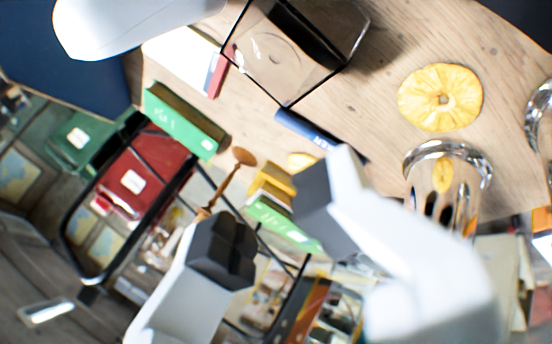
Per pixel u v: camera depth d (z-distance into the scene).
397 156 0.291
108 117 0.510
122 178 1.763
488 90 0.168
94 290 4.593
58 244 3.961
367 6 0.176
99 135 1.810
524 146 0.177
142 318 0.053
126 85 0.500
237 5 0.234
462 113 0.195
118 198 1.645
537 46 0.113
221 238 0.066
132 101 0.561
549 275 1.261
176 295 0.057
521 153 0.185
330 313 4.297
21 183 3.698
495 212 0.260
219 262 0.059
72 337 2.957
